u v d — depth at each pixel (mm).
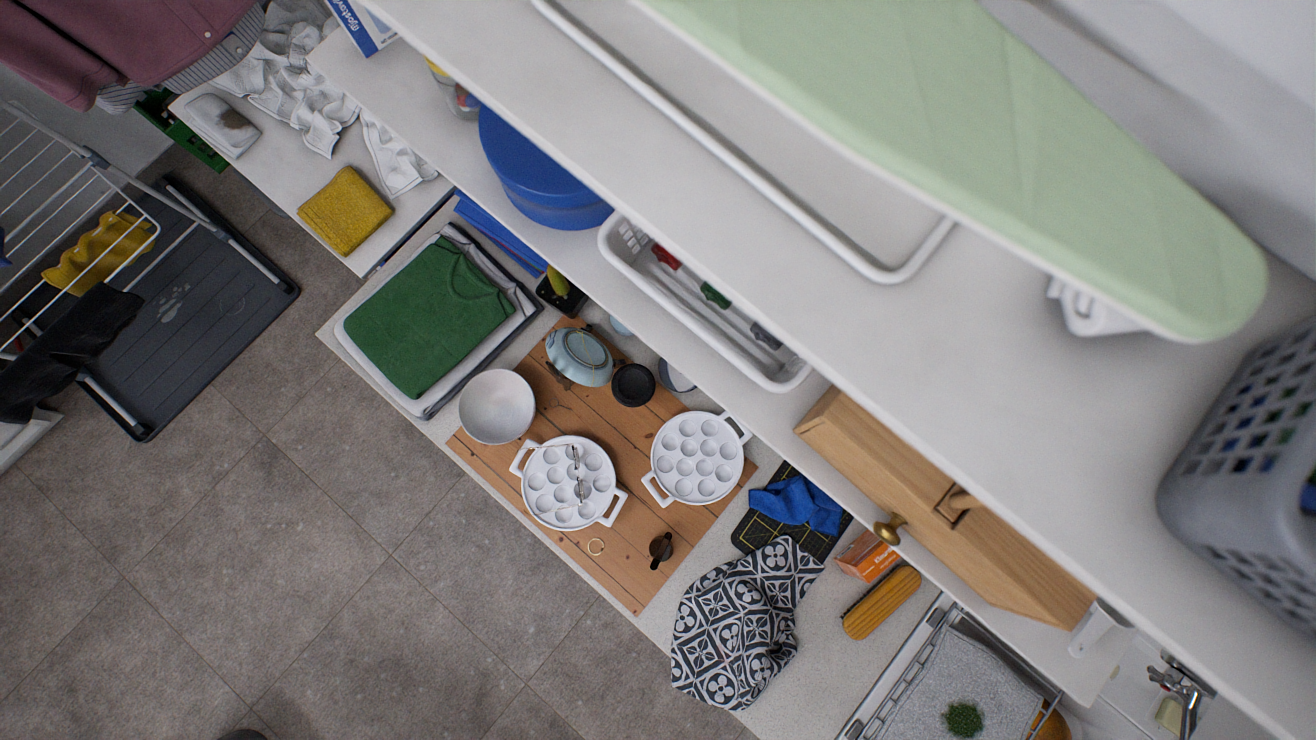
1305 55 325
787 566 1205
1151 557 377
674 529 1228
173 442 2148
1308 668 365
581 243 799
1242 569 346
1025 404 396
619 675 2008
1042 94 313
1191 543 367
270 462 2137
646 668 2013
